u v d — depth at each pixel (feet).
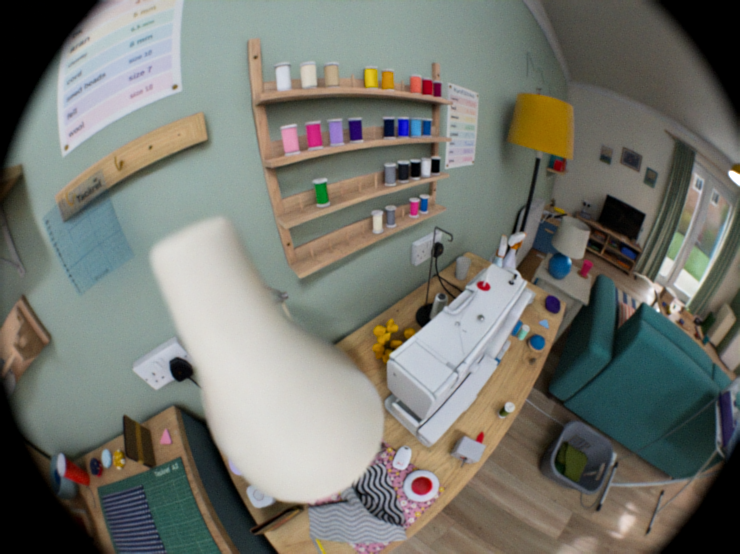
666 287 3.190
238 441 0.226
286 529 0.839
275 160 0.992
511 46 1.958
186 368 1.096
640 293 5.452
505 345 1.735
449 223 2.880
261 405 0.237
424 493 1.086
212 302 0.202
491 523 1.853
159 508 0.416
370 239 1.753
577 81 4.877
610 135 5.225
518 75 2.450
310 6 0.652
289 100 0.968
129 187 0.605
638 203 5.444
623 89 3.006
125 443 0.551
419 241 2.518
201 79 0.604
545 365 4.168
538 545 1.167
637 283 5.952
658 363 1.332
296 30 0.733
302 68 0.832
